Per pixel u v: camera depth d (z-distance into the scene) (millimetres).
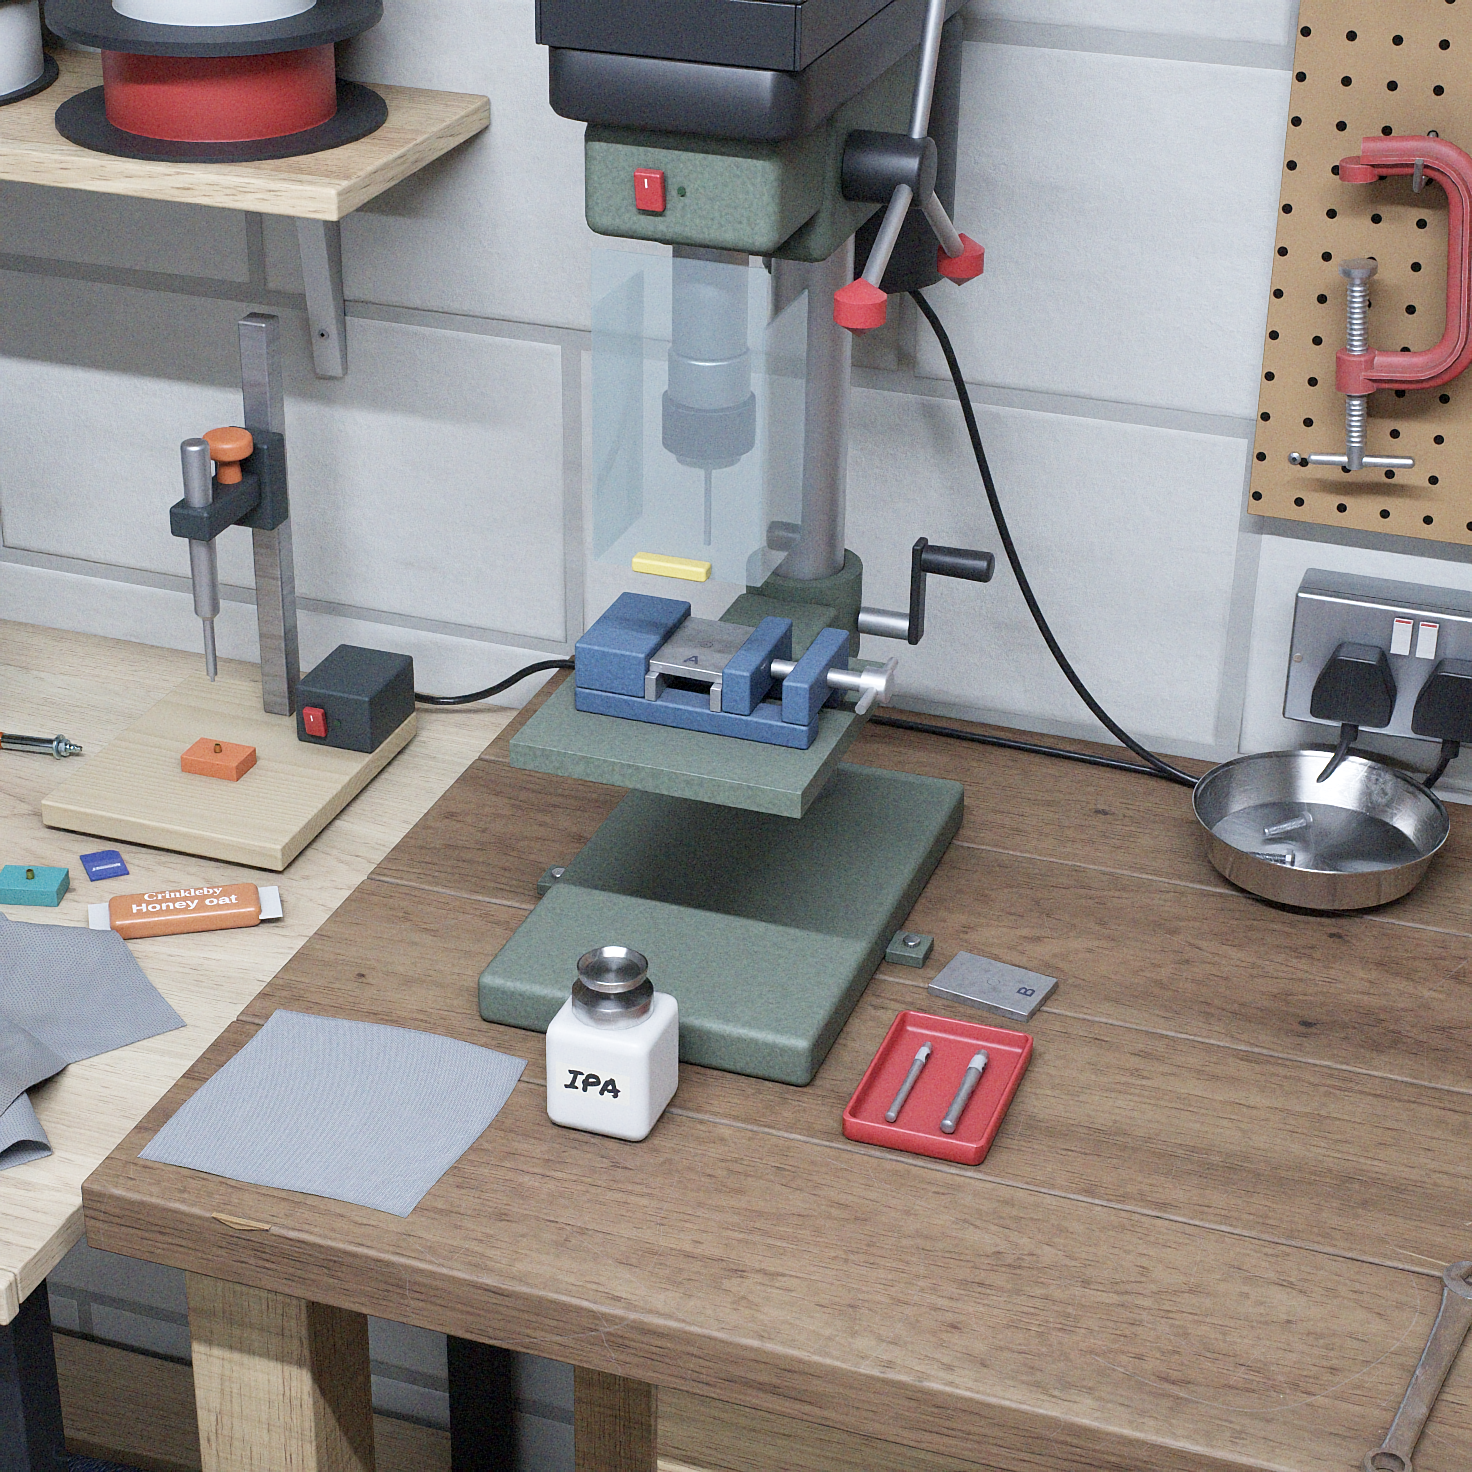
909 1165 1467
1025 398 1800
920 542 1663
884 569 1882
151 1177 1448
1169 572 1817
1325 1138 1493
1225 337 1739
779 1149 1477
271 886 1785
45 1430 1559
